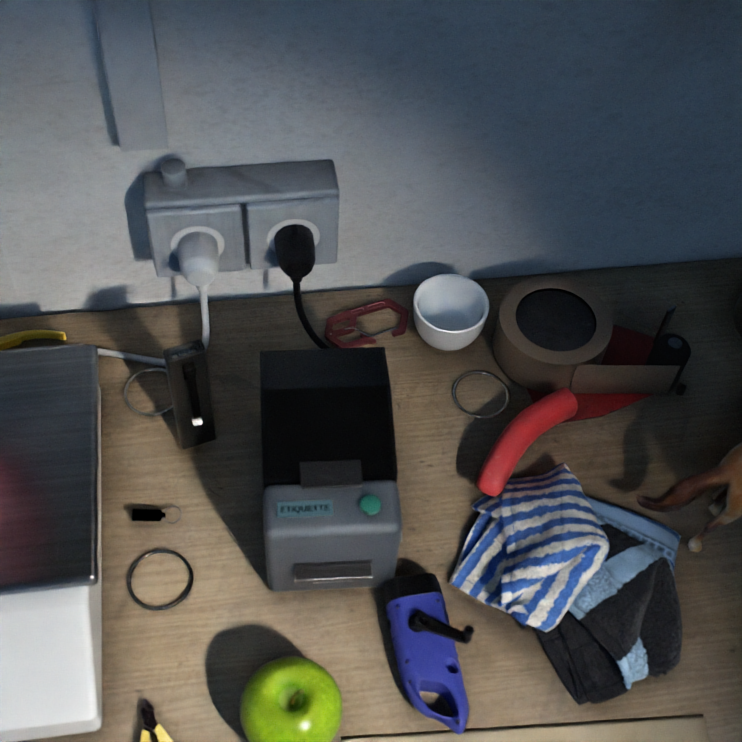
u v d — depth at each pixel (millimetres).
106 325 1073
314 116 931
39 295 1069
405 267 1116
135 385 1032
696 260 1178
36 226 991
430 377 1053
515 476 991
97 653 835
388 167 994
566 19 885
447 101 939
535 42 900
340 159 977
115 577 915
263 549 936
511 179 1031
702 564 946
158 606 897
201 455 989
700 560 948
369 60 891
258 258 987
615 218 1100
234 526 948
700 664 892
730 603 925
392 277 1126
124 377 1037
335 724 796
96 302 1090
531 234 1102
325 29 859
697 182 1074
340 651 885
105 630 887
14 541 815
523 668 883
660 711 867
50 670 803
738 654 899
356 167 988
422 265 1117
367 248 1083
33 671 802
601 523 926
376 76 905
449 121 959
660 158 1037
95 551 815
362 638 892
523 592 875
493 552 919
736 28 919
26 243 1007
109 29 805
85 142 918
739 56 946
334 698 798
